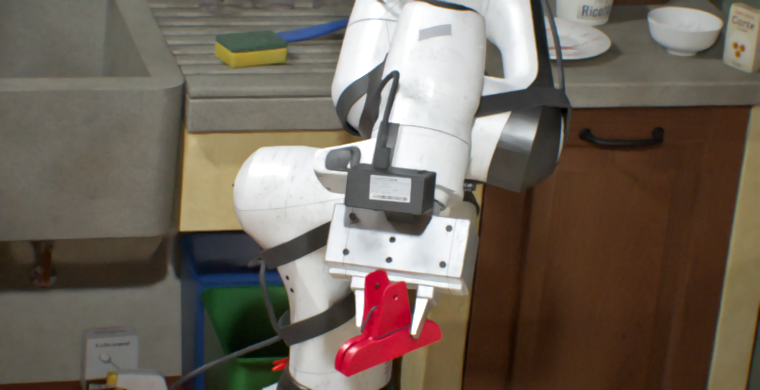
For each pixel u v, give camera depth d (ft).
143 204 10.796
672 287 11.858
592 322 11.795
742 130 11.560
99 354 12.903
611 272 11.703
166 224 10.917
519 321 11.703
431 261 6.251
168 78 10.699
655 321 11.897
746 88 11.354
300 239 7.600
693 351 12.024
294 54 11.342
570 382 11.909
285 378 7.918
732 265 11.871
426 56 6.381
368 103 6.599
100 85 10.536
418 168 6.287
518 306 11.669
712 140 11.539
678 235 11.738
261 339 12.584
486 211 11.369
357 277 6.316
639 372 11.994
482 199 11.376
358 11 7.871
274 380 11.756
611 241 11.629
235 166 10.921
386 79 6.390
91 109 10.525
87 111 10.524
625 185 11.519
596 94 11.152
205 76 10.938
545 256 11.566
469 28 6.441
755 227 11.813
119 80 10.619
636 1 12.361
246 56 11.013
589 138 11.269
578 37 11.675
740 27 11.442
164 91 10.584
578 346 11.832
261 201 7.611
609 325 11.829
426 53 6.384
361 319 6.297
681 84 11.253
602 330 11.831
